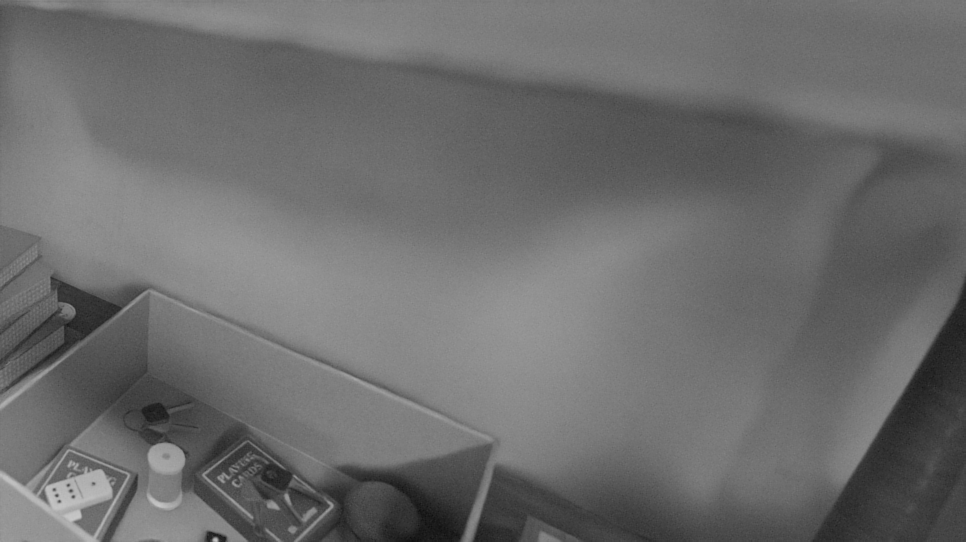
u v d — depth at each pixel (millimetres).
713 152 476
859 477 432
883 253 441
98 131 817
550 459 610
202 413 631
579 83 102
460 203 590
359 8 118
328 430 564
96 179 843
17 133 904
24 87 870
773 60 88
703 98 94
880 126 84
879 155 428
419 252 625
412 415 510
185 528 521
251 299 757
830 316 466
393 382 681
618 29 97
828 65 85
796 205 459
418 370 661
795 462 503
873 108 84
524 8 103
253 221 724
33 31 832
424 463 516
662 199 502
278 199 698
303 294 714
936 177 416
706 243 494
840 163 440
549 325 576
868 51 83
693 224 495
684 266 506
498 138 556
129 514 533
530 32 103
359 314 682
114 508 516
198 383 642
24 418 535
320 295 702
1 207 971
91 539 409
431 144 590
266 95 671
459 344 628
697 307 509
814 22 85
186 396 651
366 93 611
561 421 594
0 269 605
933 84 81
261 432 609
